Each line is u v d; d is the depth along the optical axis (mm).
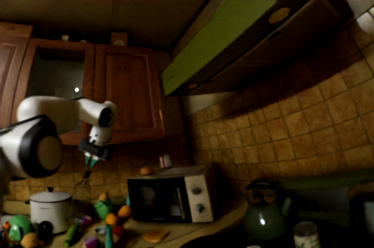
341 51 469
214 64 533
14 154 191
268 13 340
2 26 934
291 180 497
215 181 850
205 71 573
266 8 331
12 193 613
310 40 515
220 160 998
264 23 373
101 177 956
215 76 624
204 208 607
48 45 1018
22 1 945
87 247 369
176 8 1358
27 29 1042
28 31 1040
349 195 218
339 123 434
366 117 346
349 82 427
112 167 1031
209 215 581
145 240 477
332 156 420
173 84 712
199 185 675
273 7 324
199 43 562
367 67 372
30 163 191
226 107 1036
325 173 421
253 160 766
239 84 824
